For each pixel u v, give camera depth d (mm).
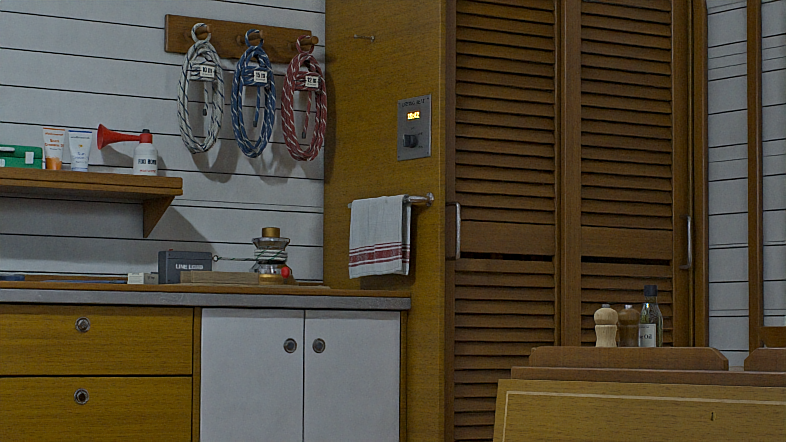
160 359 4473
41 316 4311
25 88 4768
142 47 4957
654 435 3149
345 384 4758
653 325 3598
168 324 4490
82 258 4831
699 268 5216
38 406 4296
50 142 4662
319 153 5245
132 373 4431
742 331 5095
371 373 4803
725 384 3068
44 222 4778
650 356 3242
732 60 5171
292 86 5081
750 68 5084
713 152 5218
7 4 4753
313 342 4710
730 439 3000
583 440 3299
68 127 4834
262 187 5138
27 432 4278
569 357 3424
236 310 4594
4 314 4262
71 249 4815
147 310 4461
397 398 4843
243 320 4604
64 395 4332
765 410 2946
